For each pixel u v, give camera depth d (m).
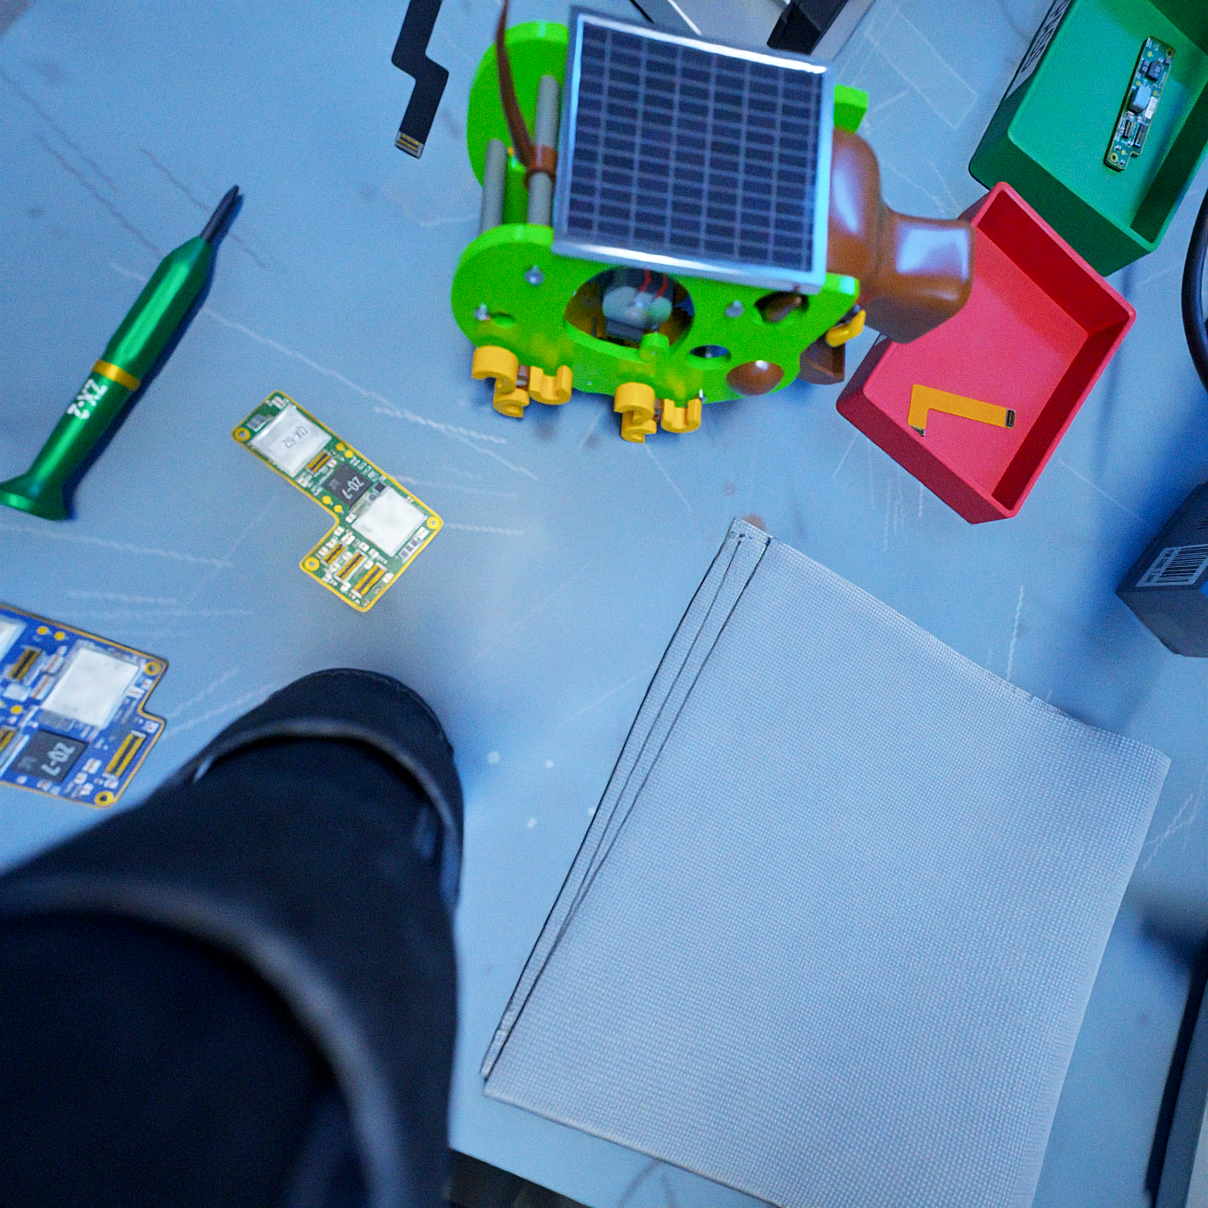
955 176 0.262
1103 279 0.256
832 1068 0.220
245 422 0.185
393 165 0.202
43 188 0.177
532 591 0.207
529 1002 0.195
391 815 0.094
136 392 0.180
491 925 0.199
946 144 0.261
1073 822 0.234
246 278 0.189
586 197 0.132
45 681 0.170
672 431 0.206
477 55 0.211
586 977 0.199
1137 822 0.233
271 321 0.190
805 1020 0.221
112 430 0.178
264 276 0.190
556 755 0.207
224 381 0.186
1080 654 0.269
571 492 0.212
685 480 0.224
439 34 0.208
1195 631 0.264
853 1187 0.216
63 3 0.181
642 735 0.212
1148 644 0.279
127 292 0.181
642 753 0.209
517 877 0.202
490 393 0.206
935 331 0.255
